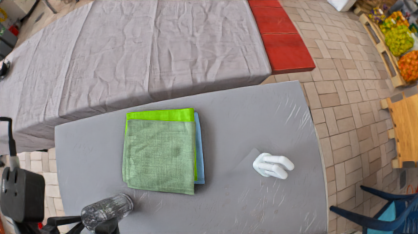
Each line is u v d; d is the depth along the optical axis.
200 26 0.391
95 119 0.311
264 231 0.259
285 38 0.385
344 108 1.134
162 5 0.416
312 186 0.276
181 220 0.268
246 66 0.359
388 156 1.017
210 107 0.313
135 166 0.278
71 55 0.387
